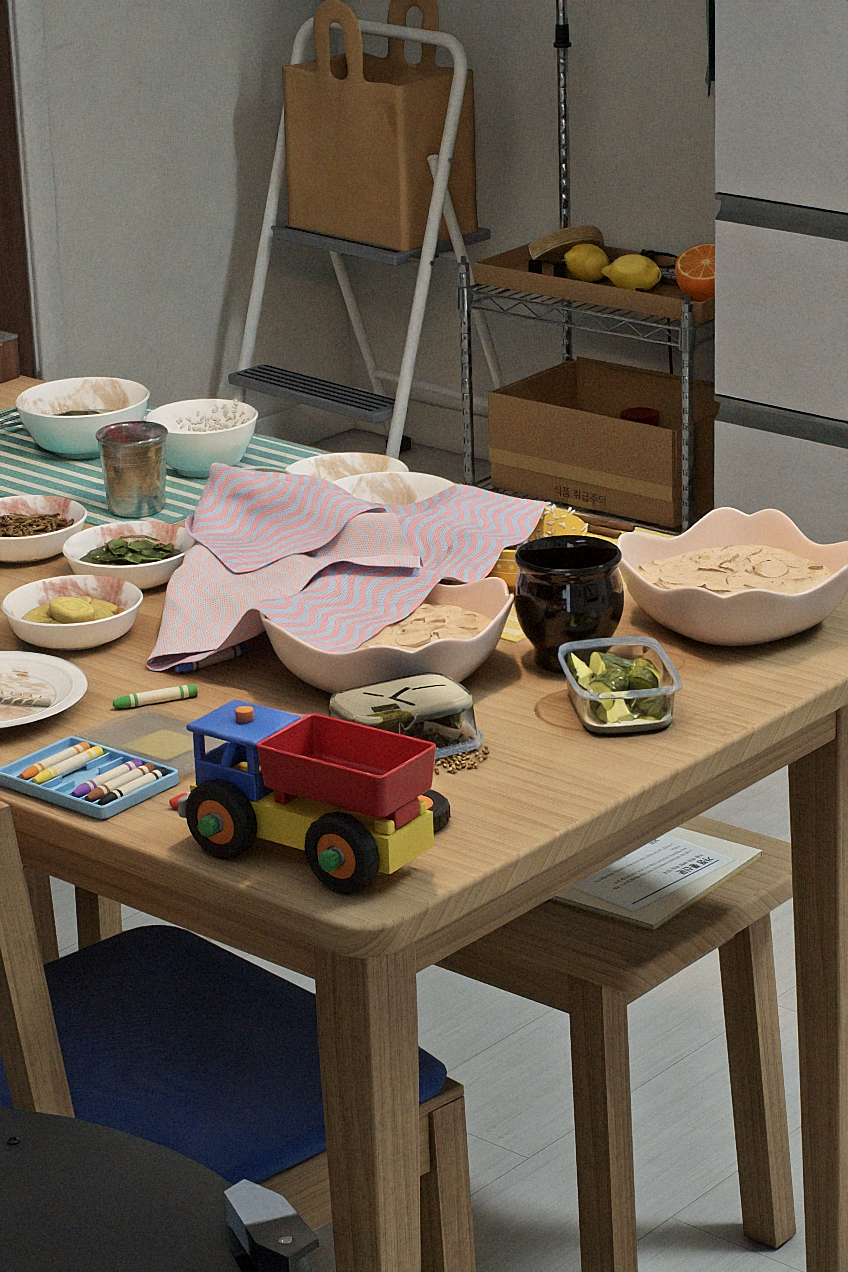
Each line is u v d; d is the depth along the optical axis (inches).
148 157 205.15
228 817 91.18
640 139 201.38
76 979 109.52
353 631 103.70
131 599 109.67
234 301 214.37
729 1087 136.40
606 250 198.79
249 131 211.77
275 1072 102.91
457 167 201.74
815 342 168.58
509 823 93.64
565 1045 140.39
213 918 95.47
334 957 91.99
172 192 207.54
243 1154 98.38
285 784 89.98
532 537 113.99
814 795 110.08
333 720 91.68
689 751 98.19
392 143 198.04
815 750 109.41
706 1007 143.27
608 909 113.83
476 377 217.20
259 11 209.93
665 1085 136.75
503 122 208.64
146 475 119.73
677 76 197.90
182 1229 57.18
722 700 101.94
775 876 116.47
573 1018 113.52
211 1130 99.58
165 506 121.63
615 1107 113.97
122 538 116.02
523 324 212.84
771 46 164.69
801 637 106.88
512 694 102.99
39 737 100.89
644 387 201.13
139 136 204.11
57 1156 59.73
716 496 176.39
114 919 146.75
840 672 103.85
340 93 199.93
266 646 107.69
